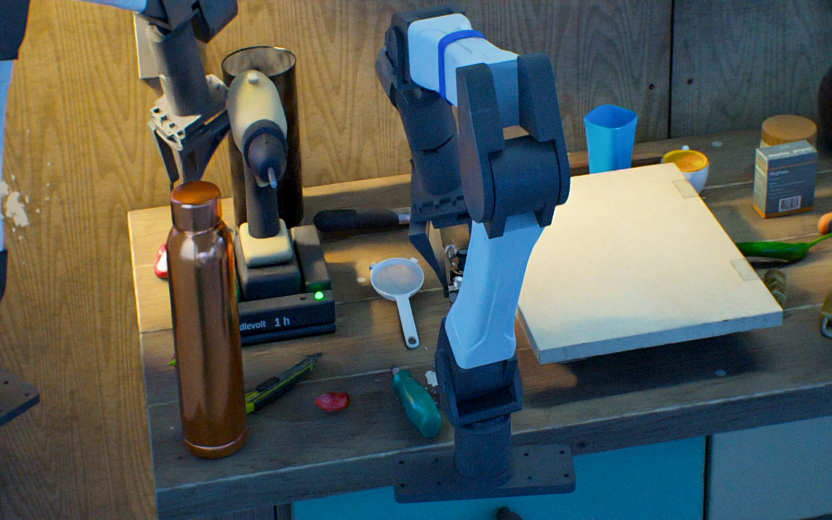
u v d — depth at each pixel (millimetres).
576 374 2092
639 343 2038
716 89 2609
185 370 1937
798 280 2258
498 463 1887
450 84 1754
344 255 2356
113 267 2522
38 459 2613
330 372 2117
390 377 2101
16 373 2554
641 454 2077
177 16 2175
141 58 2409
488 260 1723
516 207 1663
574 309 2083
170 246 1891
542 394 2059
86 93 2417
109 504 2666
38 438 2600
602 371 2095
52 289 2516
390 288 2270
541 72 1667
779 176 2376
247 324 2160
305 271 2211
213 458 1972
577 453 2024
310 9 2437
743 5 2567
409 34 1828
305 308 2168
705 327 2050
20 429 2589
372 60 2483
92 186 2470
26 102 2405
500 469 1892
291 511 2022
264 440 2002
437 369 1891
